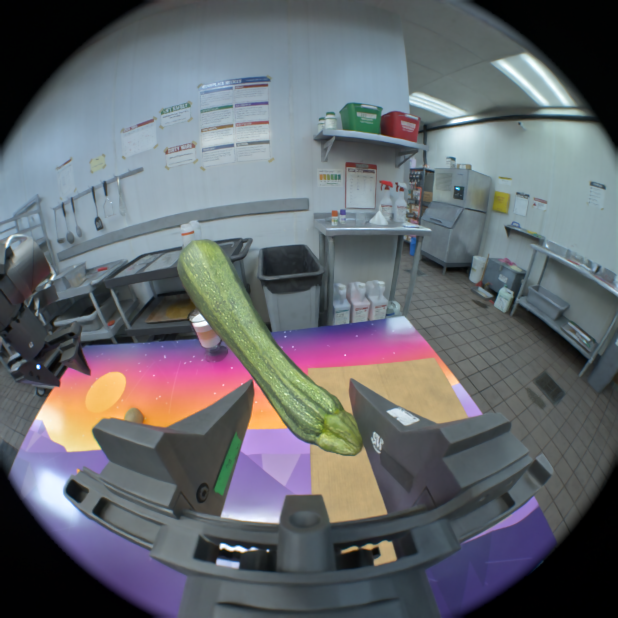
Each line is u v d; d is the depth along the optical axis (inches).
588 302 40.66
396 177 50.03
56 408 12.28
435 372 19.16
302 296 39.82
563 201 44.43
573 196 38.23
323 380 19.50
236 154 41.30
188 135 36.00
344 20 22.58
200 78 28.28
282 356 4.73
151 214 43.68
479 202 89.81
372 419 3.31
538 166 50.89
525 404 36.40
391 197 52.96
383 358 21.81
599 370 27.30
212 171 42.26
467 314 76.36
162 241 48.05
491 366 50.84
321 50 28.62
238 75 30.09
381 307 57.83
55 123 17.82
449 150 107.17
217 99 32.66
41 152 20.10
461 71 39.21
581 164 27.68
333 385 18.93
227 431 3.04
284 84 33.47
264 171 44.86
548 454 22.21
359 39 26.66
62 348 6.28
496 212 87.56
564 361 43.86
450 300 86.84
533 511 5.08
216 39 22.30
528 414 33.58
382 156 46.54
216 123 36.06
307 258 50.37
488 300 86.00
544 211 56.71
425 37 27.12
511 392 41.10
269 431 15.11
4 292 2.99
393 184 51.03
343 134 34.79
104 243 42.69
